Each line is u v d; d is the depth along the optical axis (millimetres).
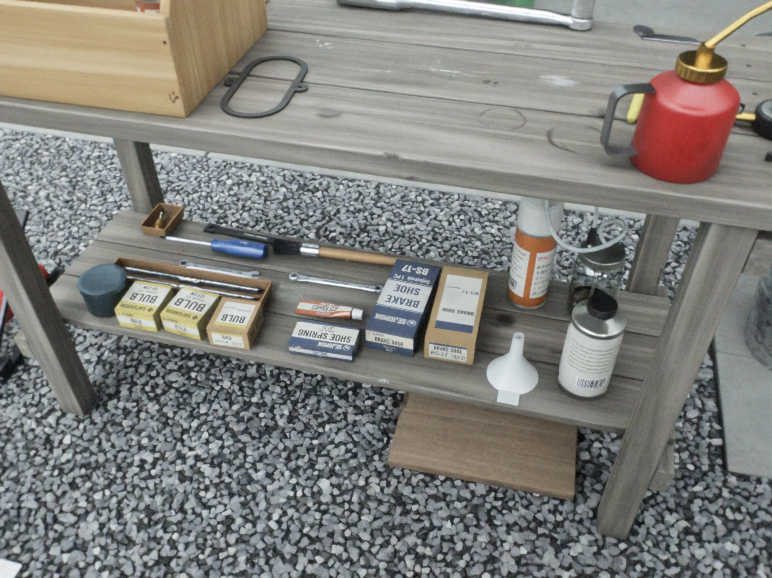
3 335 1399
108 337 1402
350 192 1765
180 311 1104
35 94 802
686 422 1243
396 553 1067
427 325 1131
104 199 1748
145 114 783
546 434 1195
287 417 1255
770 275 1244
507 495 1135
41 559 1058
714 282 729
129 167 1295
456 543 1079
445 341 1047
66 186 1783
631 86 651
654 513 1109
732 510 1117
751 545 1069
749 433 1216
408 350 1073
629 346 1095
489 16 967
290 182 1798
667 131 649
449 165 709
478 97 808
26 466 1178
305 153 744
